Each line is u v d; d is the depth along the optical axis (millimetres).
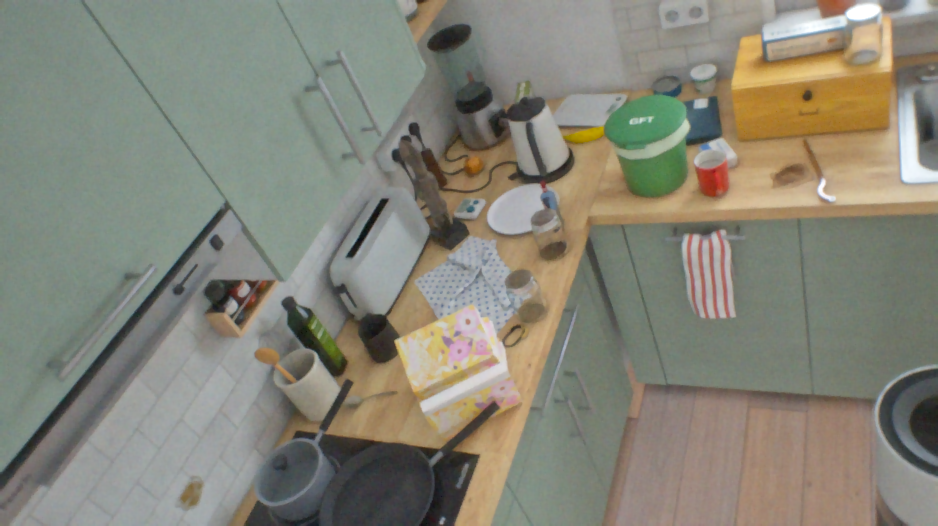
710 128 2065
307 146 1408
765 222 1888
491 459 1555
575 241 1961
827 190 1775
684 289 2162
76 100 998
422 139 2418
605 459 2274
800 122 1919
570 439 2006
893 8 1926
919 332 1981
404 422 1714
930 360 2041
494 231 2115
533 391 1683
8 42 921
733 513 2236
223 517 1666
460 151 2499
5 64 918
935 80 1918
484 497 1495
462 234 2126
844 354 2135
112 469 1423
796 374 2266
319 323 1826
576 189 2122
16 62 930
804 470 2256
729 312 2092
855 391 2232
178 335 1558
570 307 2010
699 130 2074
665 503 2332
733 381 2392
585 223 2001
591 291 2165
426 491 1542
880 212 1708
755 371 2320
